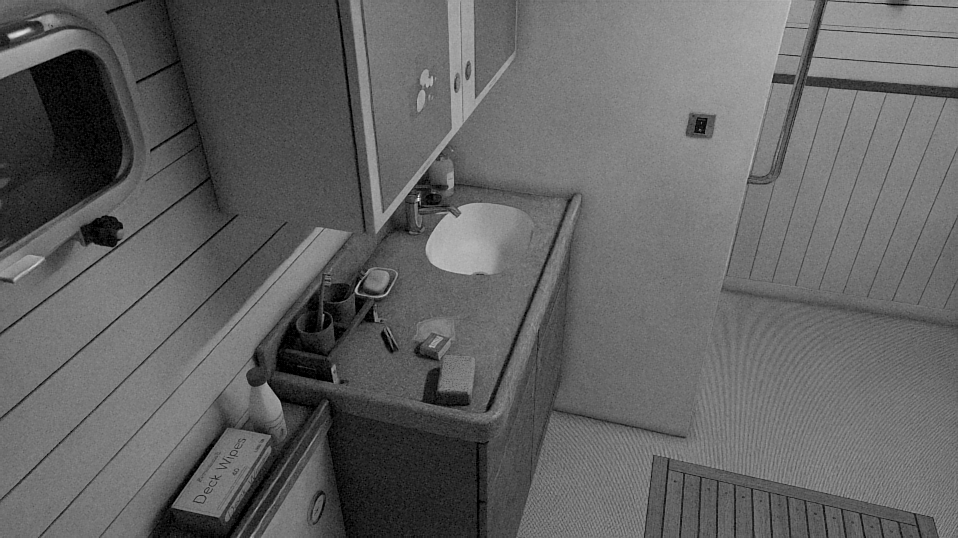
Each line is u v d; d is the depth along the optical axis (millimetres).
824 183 2682
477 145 1969
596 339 2237
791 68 2492
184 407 1150
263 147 1053
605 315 2173
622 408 2371
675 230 1942
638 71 1729
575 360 2311
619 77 1750
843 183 2662
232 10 940
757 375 2617
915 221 2667
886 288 2849
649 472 2251
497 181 2015
